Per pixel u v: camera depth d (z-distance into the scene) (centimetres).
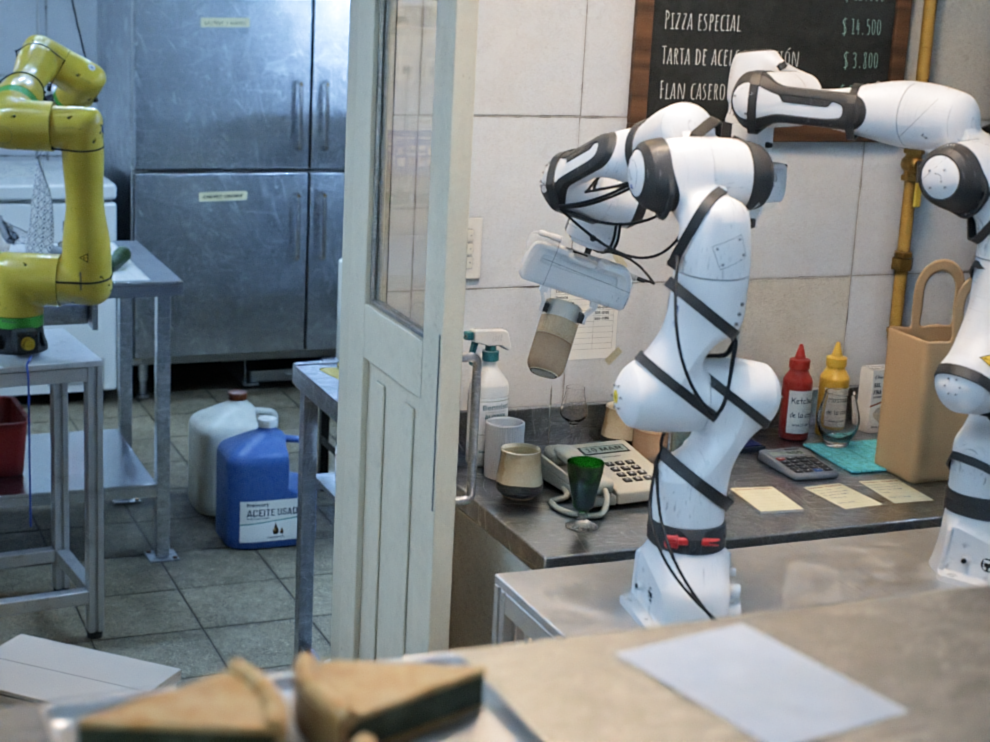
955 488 282.0
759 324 357.5
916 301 335.9
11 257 440.5
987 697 125.4
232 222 677.1
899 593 274.6
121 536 536.7
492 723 116.3
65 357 442.5
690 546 255.2
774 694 123.6
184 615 478.6
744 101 293.9
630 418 252.3
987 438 278.9
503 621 271.7
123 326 554.5
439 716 115.1
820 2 343.8
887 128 282.7
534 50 322.5
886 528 307.6
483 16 316.8
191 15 651.2
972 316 274.6
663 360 250.6
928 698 124.7
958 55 361.1
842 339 366.9
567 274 303.3
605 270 302.5
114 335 675.0
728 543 294.6
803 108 288.2
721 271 245.8
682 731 117.3
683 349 249.5
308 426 406.7
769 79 292.3
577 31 325.0
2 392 662.9
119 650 453.5
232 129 668.1
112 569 509.4
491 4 316.9
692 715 119.9
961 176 268.2
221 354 694.8
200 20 653.0
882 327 370.3
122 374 558.3
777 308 358.4
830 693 124.3
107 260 441.5
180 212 667.8
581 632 252.3
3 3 699.3
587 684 123.9
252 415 559.7
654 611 256.4
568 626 254.2
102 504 451.3
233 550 529.9
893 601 143.1
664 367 250.3
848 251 362.1
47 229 493.6
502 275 331.2
